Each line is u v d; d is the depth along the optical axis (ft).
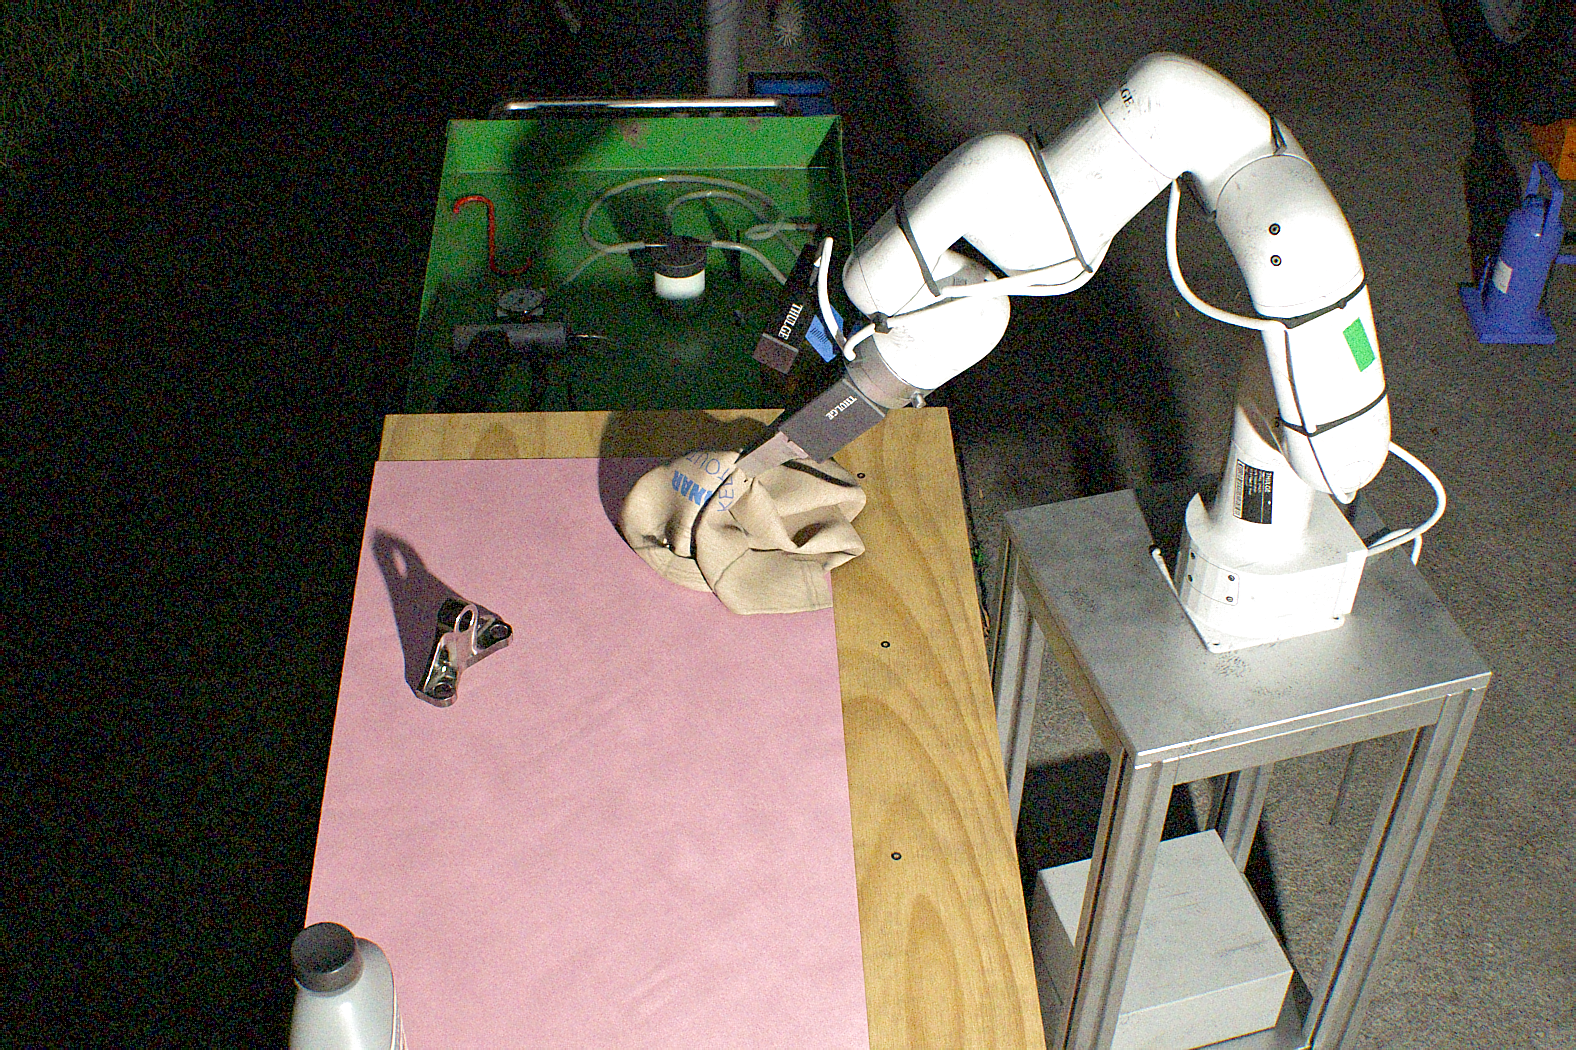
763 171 8.186
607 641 5.354
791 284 5.091
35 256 11.082
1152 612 5.748
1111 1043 6.317
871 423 5.127
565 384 7.159
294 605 9.059
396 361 10.349
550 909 4.711
